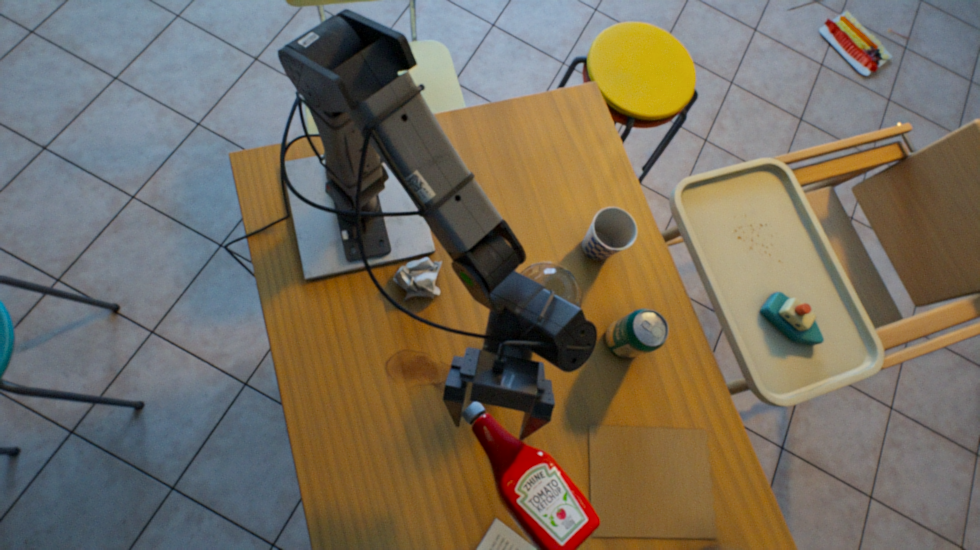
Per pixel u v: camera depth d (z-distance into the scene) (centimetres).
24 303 144.3
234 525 135.6
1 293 144.3
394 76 47.0
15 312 143.4
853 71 213.4
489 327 60.2
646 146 188.6
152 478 136.3
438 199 49.6
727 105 199.4
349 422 77.6
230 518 135.9
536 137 96.9
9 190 152.7
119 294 148.4
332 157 63.1
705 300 173.6
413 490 76.1
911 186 107.7
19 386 102.0
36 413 137.1
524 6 199.8
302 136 75.5
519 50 193.4
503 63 190.6
